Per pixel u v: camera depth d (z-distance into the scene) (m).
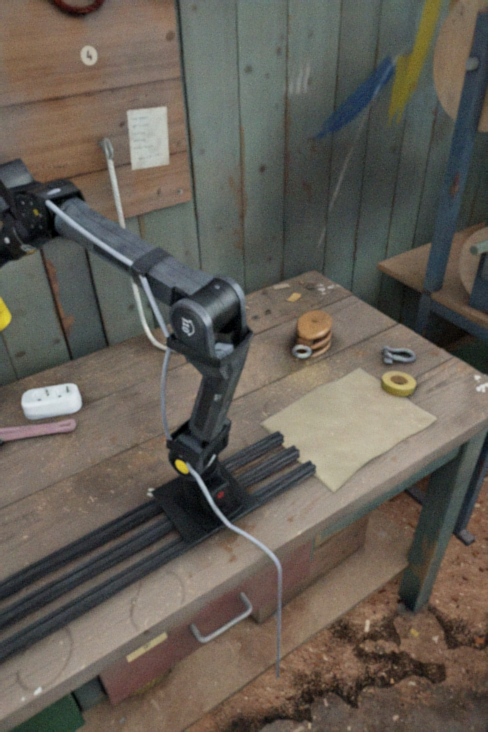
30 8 0.956
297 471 1.022
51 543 0.941
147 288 0.690
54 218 0.742
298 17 1.265
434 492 1.398
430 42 1.517
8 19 0.947
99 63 1.061
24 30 0.967
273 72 1.299
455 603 1.712
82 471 1.064
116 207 1.230
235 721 1.485
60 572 0.897
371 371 1.275
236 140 1.336
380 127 1.574
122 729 1.301
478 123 1.308
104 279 1.328
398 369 1.278
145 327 1.354
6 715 0.737
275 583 1.037
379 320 1.436
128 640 0.811
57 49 1.010
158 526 0.938
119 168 1.189
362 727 1.465
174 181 1.277
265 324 1.437
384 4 1.374
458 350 2.206
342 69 1.403
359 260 1.820
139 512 0.958
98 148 1.142
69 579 0.863
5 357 1.288
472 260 1.460
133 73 1.105
